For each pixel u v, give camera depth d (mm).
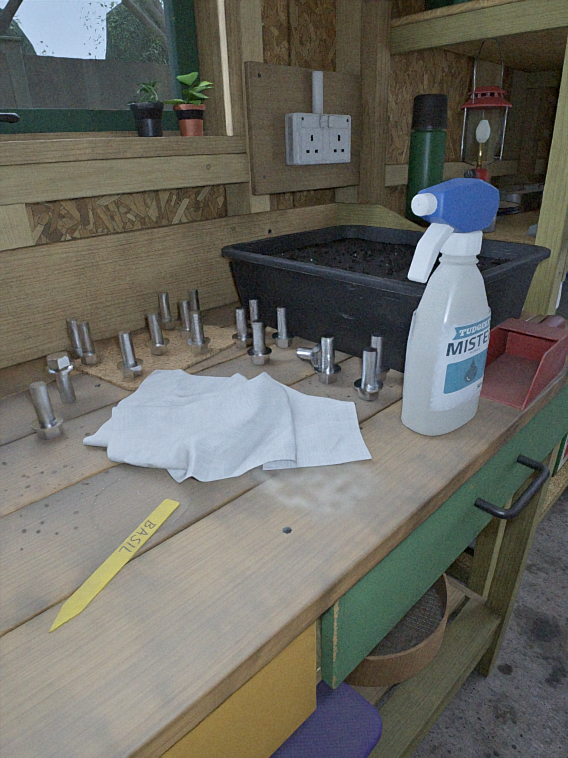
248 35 728
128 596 285
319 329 636
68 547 323
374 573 367
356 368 578
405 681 833
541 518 1372
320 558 309
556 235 753
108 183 652
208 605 279
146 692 231
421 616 955
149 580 296
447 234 363
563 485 1455
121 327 712
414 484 375
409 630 927
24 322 613
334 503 358
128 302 708
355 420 452
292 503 360
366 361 487
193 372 584
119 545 324
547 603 1206
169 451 391
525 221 1078
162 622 269
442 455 409
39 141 578
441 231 360
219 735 282
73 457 423
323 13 900
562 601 1208
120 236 668
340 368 543
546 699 984
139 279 709
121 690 232
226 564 307
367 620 388
